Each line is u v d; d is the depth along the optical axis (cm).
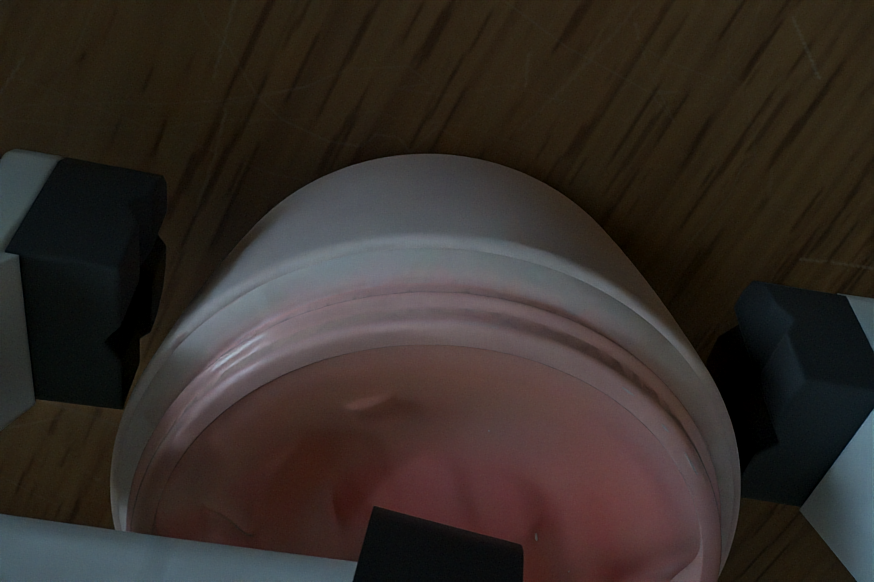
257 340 7.5
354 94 10.7
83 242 7.8
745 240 11.6
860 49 10.6
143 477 7.8
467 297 7.4
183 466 7.8
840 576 14.2
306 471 8.1
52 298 7.9
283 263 7.8
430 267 7.7
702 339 12.3
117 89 10.6
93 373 8.5
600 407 7.6
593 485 8.3
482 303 7.4
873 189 11.4
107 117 10.8
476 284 7.8
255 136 10.9
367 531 5.1
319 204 9.1
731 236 11.6
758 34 10.5
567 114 10.9
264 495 8.1
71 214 8.0
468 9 10.3
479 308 7.4
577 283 7.9
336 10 10.3
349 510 8.5
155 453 7.7
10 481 13.1
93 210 8.2
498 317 7.4
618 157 11.1
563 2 10.3
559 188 11.3
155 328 12.0
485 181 9.5
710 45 10.5
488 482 8.5
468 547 5.2
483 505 8.5
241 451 7.8
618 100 10.8
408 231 7.8
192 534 8.5
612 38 10.5
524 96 10.8
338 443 8.1
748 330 9.8
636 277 8.9
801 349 8.8
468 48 10.5
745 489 9.6
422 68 10.6
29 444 12.8
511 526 8.6
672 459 7.8
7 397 8.2
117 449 8.5
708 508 8.0
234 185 11.2
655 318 8.1
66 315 8.0
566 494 8.5
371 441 8.2
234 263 8.7
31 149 10.9
